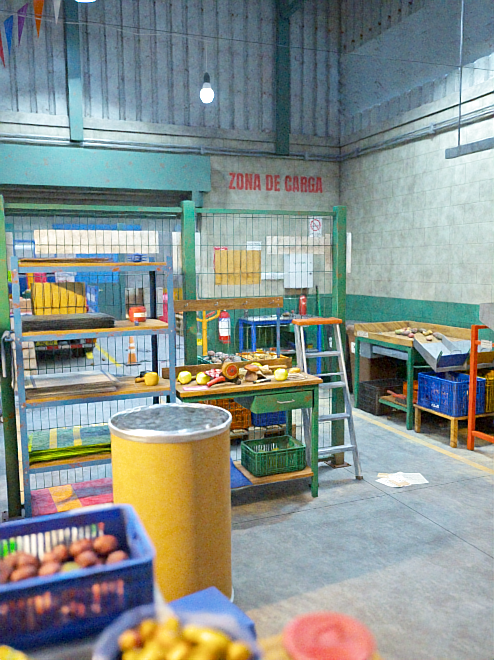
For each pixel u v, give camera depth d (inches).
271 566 122.90
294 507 152.48
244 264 166.22
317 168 308.20
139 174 267.50
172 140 277.85
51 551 65.42
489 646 96.60
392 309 276.51
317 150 307.11
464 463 184.27
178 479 98.29
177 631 43.93
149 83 274.90
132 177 266.46
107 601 54.94
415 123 253.96
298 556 126.96
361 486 166.28
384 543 132.40
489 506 151.75
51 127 257.19
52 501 138.50
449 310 240.47
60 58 259.26
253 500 157.29
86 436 141.36
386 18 275.14
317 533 137.67
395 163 268.43
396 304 273.42
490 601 109.37
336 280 176.53
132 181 266.64
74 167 256.59
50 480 173.63
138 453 98.38
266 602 109.86
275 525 142.12
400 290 270.04
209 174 279.95
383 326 257.87
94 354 418.45
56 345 374.73
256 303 166.51
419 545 131.29
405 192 262.84
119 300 591.90
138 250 154.47
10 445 145.68
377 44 283.31
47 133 256.83
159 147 275.88
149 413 111.38
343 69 308.93
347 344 279.30
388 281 278.25
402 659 93.67
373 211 286.57
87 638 54.38
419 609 107.10
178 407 115.82
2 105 252.52
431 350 216.98
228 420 105.50
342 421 182.05
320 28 304.76
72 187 261.42
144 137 272.78
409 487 165.14
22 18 136.40
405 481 169.18
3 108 252.79
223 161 288.42
